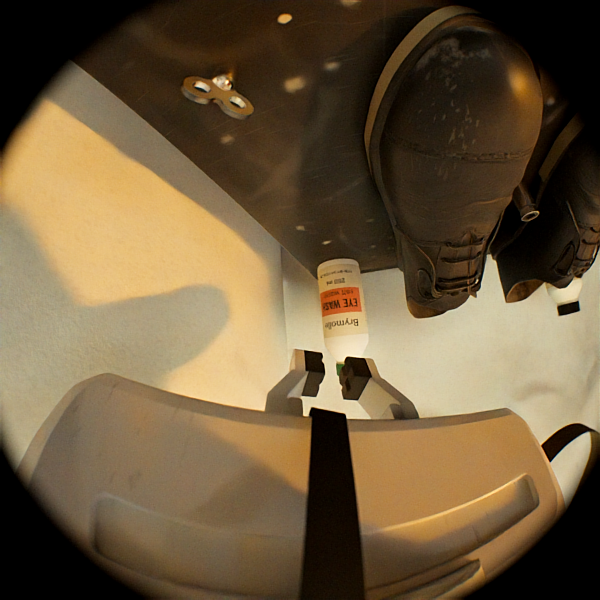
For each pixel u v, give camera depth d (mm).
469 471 51
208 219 232
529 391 248
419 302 174
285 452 55
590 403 180
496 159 62
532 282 200
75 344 89
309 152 118
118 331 121
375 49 55
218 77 54
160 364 151
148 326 146
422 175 86
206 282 220
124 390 56
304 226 206
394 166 95
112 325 117
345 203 173
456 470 52
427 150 73
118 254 126
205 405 62
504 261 202
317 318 391
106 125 102
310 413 76
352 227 213
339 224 206
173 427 52
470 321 308
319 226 208
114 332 118
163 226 169
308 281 408
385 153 95
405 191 103
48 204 72
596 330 201
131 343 129
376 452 58
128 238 134
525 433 64
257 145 109
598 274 209
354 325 270
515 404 254
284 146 112
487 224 101
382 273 368
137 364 131
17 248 56
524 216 101
